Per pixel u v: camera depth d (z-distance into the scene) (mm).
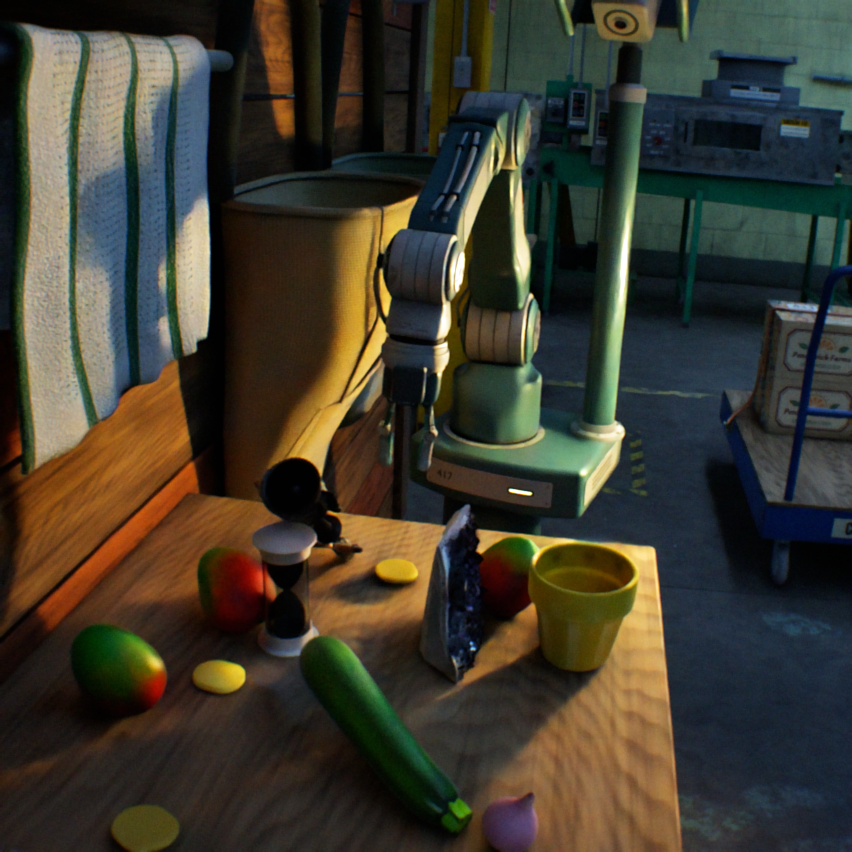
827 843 1677
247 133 1272
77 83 654
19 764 660
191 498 1152
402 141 2317
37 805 620
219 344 1243
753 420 3293
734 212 6966
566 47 6833
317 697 715
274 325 1151
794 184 5406
